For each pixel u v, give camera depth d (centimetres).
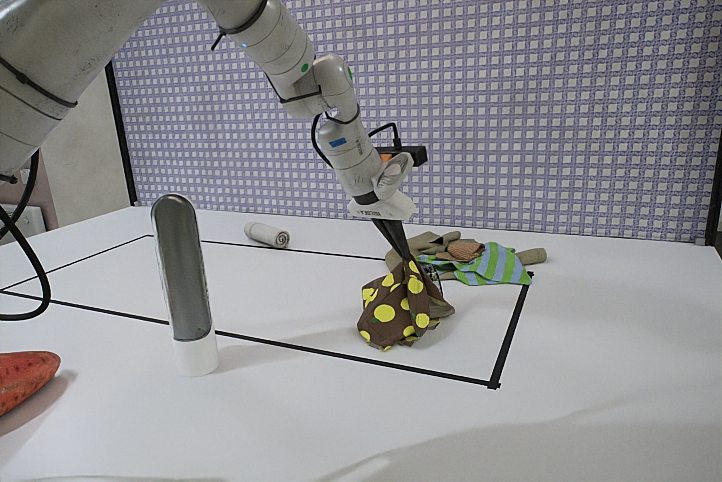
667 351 81.4
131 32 45.5
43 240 162.2
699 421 65.4
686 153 123.4
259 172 176.0
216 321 100.3
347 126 73.2
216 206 187.2
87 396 78.1
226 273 125.3
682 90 120.0
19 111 41.9
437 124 146.0
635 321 91.3
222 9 55.6
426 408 70.9
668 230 129.8
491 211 146.8
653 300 98.9
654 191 128.6
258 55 60.2
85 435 69.2
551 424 66.3
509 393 73.1
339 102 70.5
